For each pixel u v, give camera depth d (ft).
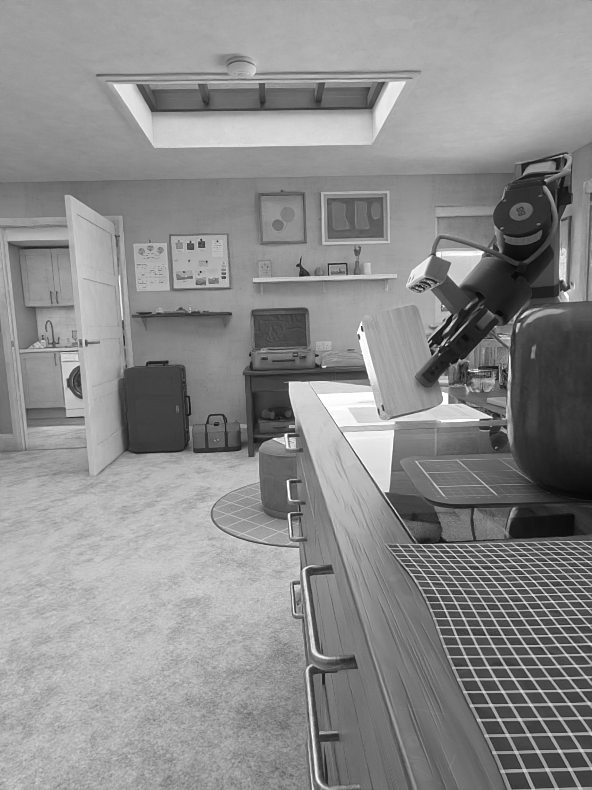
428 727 0.706
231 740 4.415
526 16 7.481
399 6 7.148
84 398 12.340
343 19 7.409
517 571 1.133
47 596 6.947
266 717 4.663
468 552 1.232
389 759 0.732
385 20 7.467
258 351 14.970
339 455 2.199
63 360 21.226
